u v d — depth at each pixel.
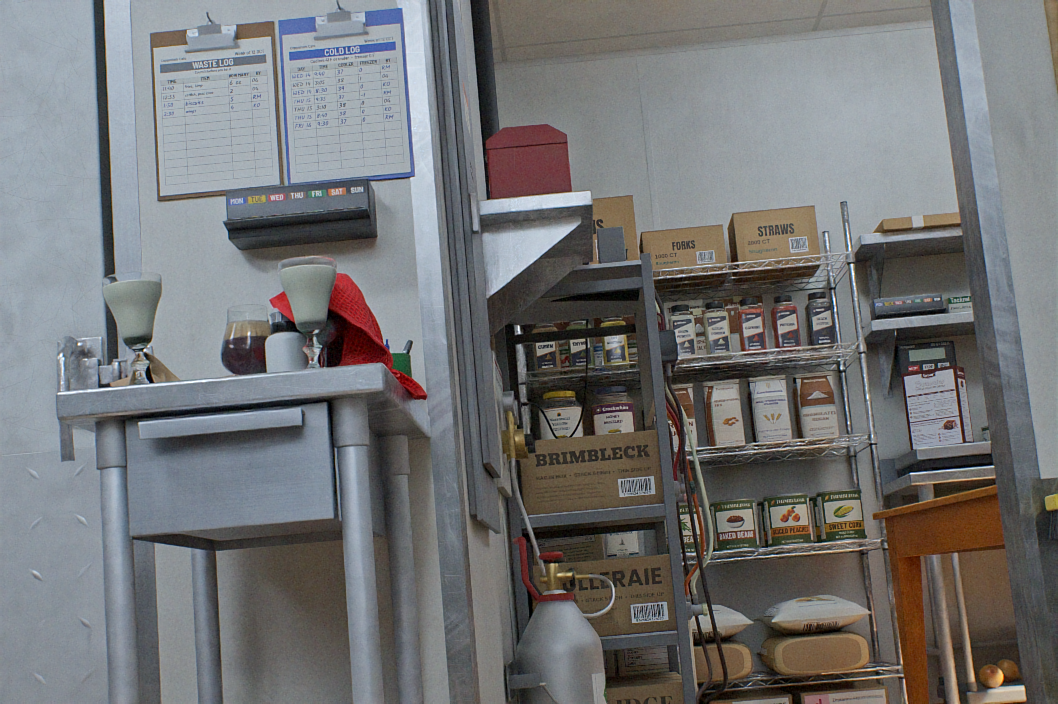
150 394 2.045
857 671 5.075
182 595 2.598
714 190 5.857
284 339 2.223
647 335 4.161
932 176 5.828
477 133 4.471
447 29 3.194
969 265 2.733
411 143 2.705
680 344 5.346
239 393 2.039
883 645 5.550
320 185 2.617
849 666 5.013
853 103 5.889
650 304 4.154
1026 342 2.604
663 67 5.947
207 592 2.498
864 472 5.656
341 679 2.563
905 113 5.873
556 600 3.516
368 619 2.025
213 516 2.042
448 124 2.946
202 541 2.438
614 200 5.467
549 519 4.074
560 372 5.285
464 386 2.873
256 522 2.038
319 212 2.577
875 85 5.897
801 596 5.592
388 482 2.516
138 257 2.699
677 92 5.928
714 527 5.278
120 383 2.280
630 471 4.134
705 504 4.249
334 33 2.737
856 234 5.804
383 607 2.579
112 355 2.705
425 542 2.594
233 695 2.567
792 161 5.862
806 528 5.228
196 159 2.717
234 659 2.576
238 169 2.711
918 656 4.408
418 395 2.290
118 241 2.706
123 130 2.739
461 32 3.309
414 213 2.688
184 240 2.701
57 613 2.601
